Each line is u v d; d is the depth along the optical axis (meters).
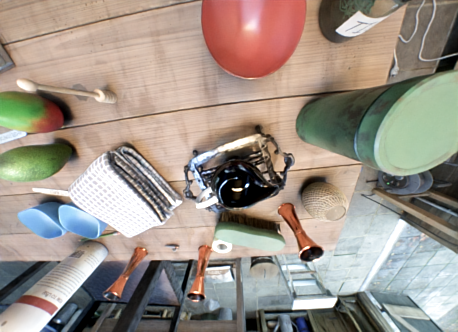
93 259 0.343
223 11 0.147
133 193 0.208
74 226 0.303
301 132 0.219
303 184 0.279
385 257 1.601
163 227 0.339
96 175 0.206
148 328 0.841
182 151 0.256
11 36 0.186
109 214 0.240
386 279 1.802
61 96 0.219
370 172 1.130
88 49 0.192
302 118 0.209
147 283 0.499
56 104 0.225
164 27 0.181
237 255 0.379
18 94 0.173
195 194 0.295
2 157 0.176
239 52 0.180
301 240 0.216
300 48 0.188
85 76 0.207
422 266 1.673
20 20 0.179
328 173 0.268
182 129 0.239
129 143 0.252
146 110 0.227
